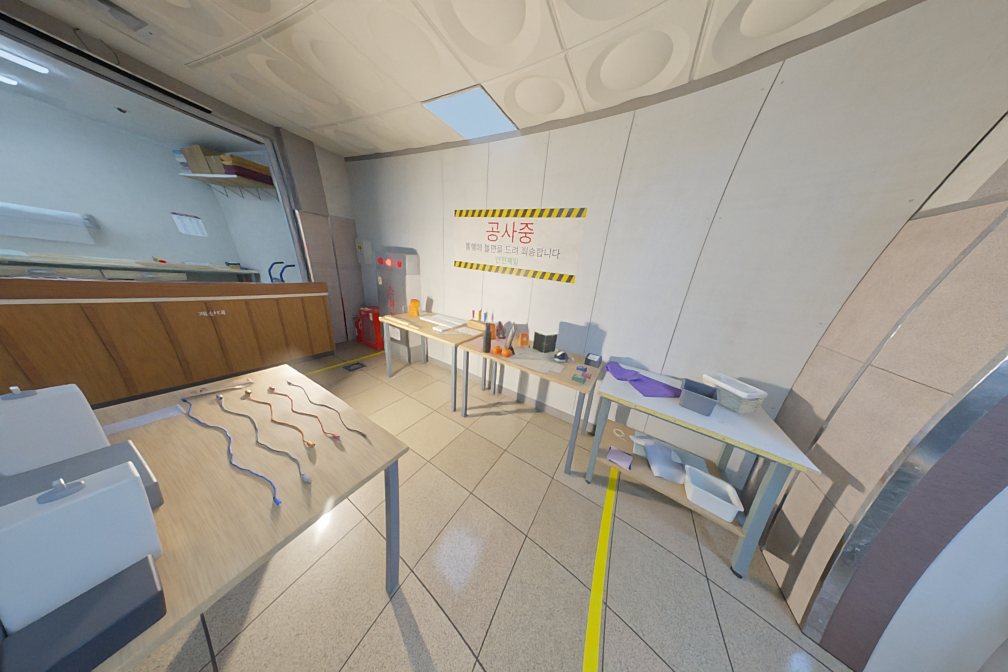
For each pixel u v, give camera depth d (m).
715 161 1.506
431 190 2.698
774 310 1.511
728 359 1.661
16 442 0.874
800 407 1.461
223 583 0.638
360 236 3.598
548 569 1.297
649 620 1.204
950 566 1.052
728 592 1.354
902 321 1.138
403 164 2.831
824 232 1.379
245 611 1.170
